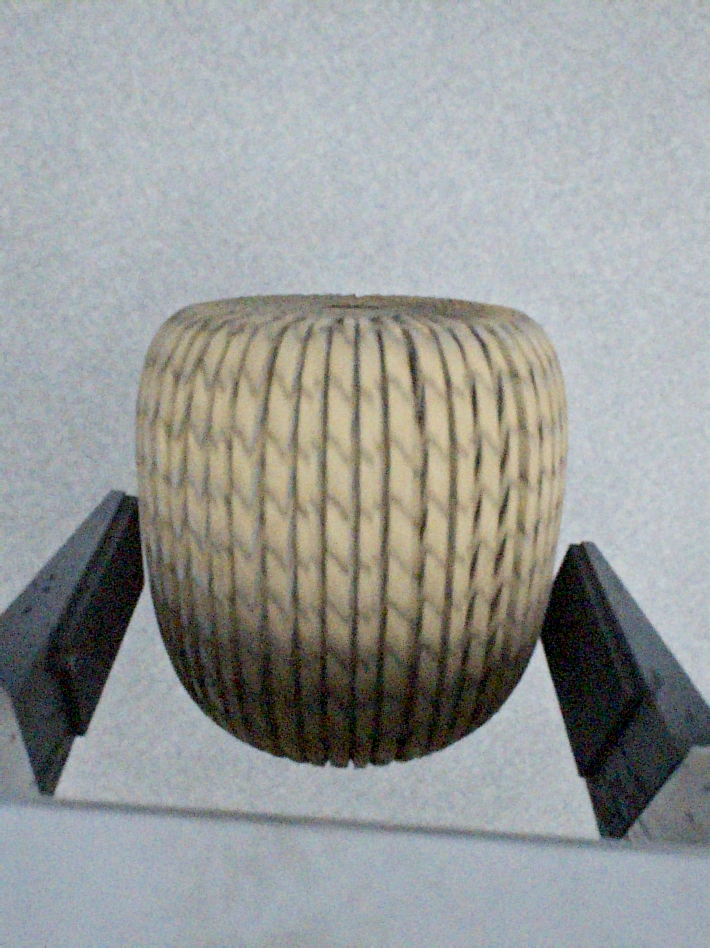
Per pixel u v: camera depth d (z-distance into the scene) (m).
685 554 0.375
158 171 0.333
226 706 0.100
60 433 0.342
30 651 0.079
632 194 0.352
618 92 0.346
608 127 0.347
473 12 0.336
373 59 0.335
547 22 0.340
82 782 0.362
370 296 0.127
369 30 0.334
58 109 0.326
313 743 0.096
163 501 0.093
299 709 0.095
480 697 0.101
